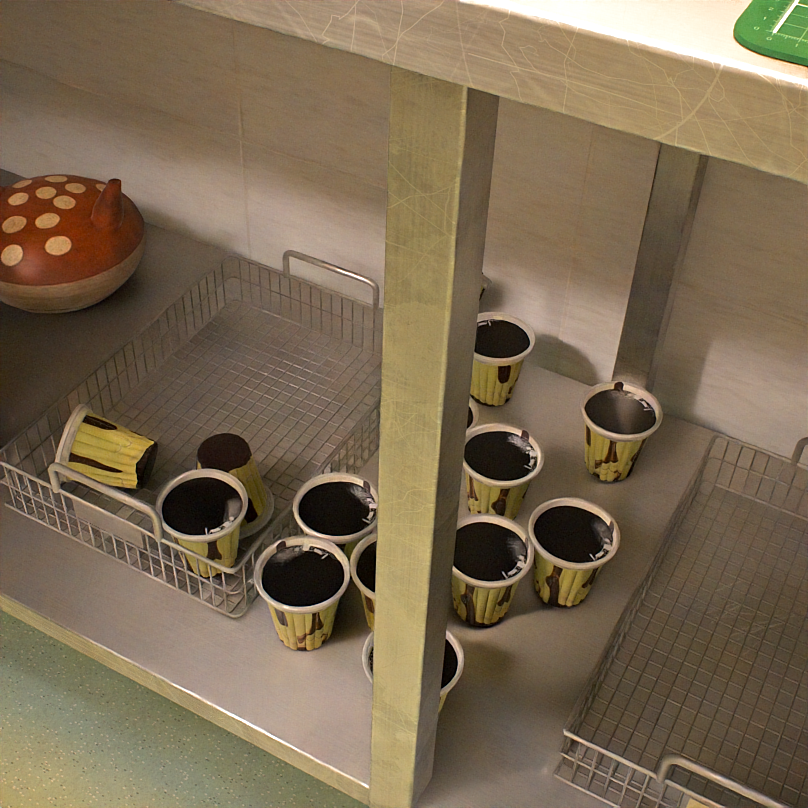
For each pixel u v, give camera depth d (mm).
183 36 1399
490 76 473
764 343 1255
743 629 1096
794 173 434
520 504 1170
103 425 1168
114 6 1425
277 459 1234
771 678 1057
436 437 659
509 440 1159
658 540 1174
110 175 1614
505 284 1383
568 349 1396
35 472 1196
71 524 1158
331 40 500
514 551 1054
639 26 441
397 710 860
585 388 1341
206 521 1062
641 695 1039
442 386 632
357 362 1360
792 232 1162
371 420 1289
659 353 1255
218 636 1069
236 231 1557
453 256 574
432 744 929
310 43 1313
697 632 1092
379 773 933
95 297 1381
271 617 1087
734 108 430
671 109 443
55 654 1284
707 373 1316
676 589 1126
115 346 1366
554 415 1305
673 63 431
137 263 1411
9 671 1266
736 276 1223
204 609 1091
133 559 1132
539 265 1342
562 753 946
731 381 1307
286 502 1194
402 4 473
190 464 1229
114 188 1334
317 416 1285
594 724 1015
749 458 1266
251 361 1349
